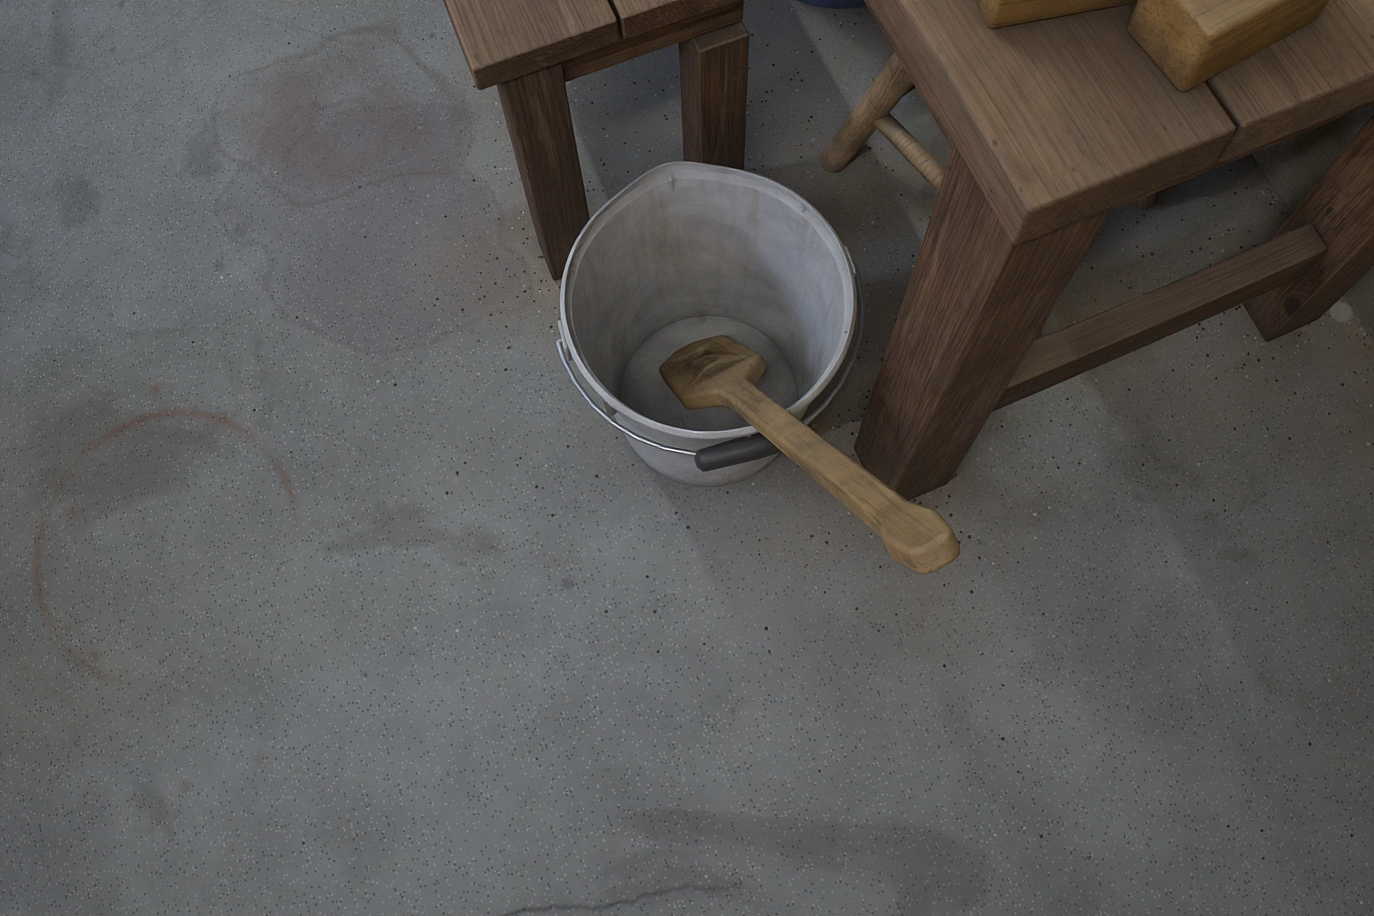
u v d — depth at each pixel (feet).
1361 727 3.368
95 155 4.680
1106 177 2.012
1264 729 3.399
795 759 3.502
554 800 3.506
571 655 3.698
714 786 3.488
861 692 3.573
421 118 4.620
